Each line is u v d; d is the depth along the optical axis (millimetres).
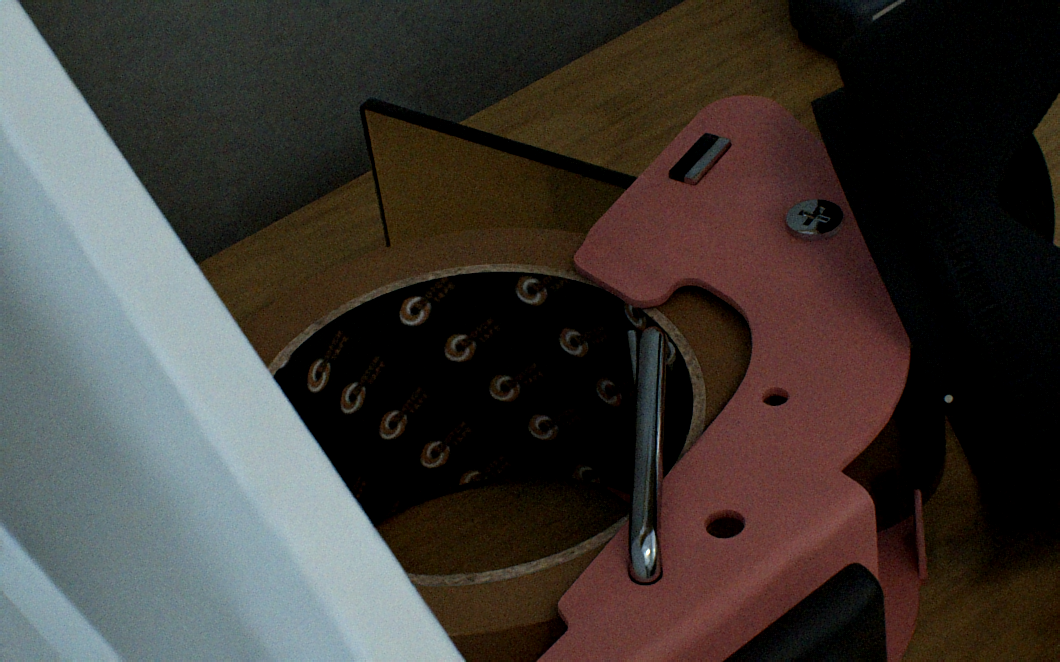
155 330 174
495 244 495
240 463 172
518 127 612
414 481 516
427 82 636
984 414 451
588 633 412
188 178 605
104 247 175
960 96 445
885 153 448
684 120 607
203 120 600
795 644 421
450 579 431
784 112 505
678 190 491
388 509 516
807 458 435
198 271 176
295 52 606
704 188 491
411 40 626
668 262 476
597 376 497
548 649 411
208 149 605
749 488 432
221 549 182
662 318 473
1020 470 453
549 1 647
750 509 428
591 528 516
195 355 174
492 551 515
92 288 177
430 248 496
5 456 217
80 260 176
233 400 173
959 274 439
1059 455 447
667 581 418
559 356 498
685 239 480
